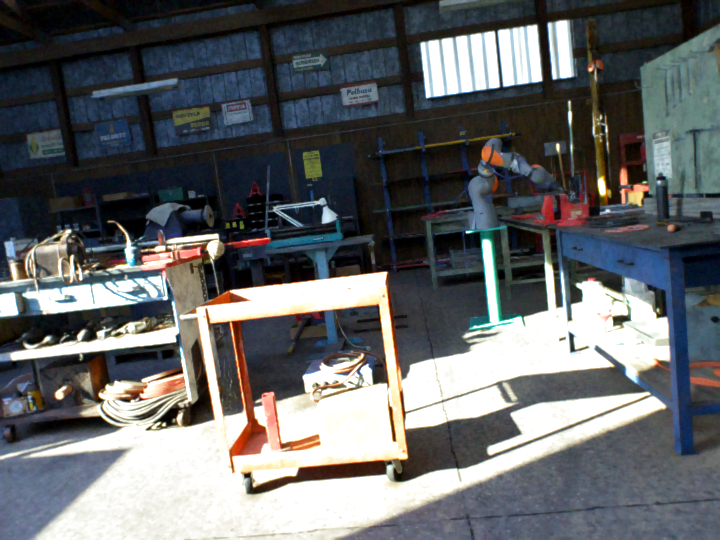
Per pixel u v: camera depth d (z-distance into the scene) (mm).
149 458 2857
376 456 2215
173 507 2321
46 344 3293
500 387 3215
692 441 2192
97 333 3328
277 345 4973
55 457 3032
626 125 8772
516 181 9010
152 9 9101
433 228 6834
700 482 2002
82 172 9532
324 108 9275
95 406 3367
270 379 3966
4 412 3378
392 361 2154
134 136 9576
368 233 9299
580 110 8795
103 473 2746
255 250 7358
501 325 4591
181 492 2444
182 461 2768
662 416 2569
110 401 3326
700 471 2073
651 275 2300
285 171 9266
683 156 3063
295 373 4034
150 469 2723
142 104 9315
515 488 2126
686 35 8581
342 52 9099
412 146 9051
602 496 1997
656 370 2560
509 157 4191
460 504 2066
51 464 2942
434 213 7243
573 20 8808
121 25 8874
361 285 2531
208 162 9343
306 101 9282
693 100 2893
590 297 3406
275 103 9149
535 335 4205
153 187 9469
